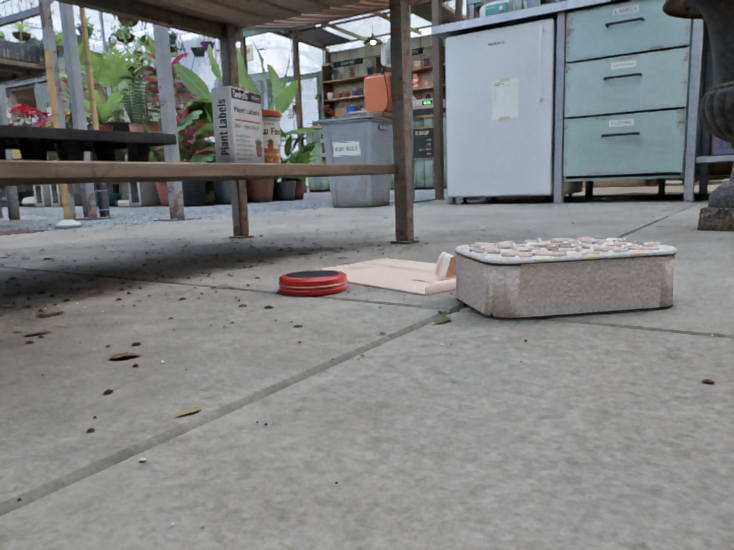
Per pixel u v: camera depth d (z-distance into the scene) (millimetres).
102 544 241
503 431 332
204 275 951
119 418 371
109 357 506
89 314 683
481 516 250
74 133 844
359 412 366
